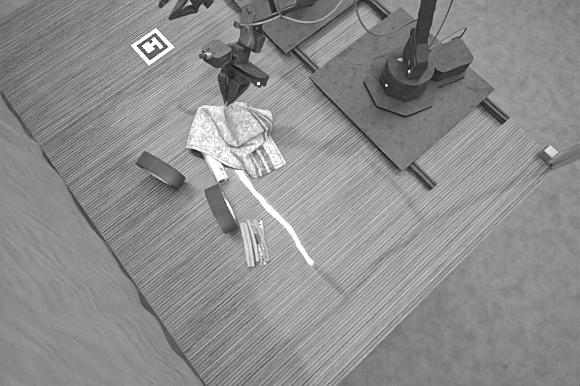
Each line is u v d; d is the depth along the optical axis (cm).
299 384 76.9
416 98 92.4
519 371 158.2
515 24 210.5
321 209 87.8
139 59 100.3
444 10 213.6
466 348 160.9
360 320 80.5
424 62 78.2
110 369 54.1
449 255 84.5
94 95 97.2
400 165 88.2
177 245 85.5
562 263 171.3
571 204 179.5
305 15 101.1
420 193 88.9
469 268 170.9
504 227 176.4
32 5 105.9
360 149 92.3
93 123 94.8
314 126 94.2
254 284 82.9
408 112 91.3
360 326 80.2
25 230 59.7
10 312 44.3
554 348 160.8
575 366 158.7
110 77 98.7
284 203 88.3
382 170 90.6
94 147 92.8
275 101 96.3
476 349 160.8
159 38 102.3
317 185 89.6
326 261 84.3
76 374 46.8
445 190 89.0
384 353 160.5
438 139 90.2
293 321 80.5
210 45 64.9
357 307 81.3
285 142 92.9
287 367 77.9
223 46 65.3
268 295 82.2
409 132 90.7
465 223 86.7
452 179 89.9
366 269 83.7
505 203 88.0
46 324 48.7
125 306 73.9
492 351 160.5
